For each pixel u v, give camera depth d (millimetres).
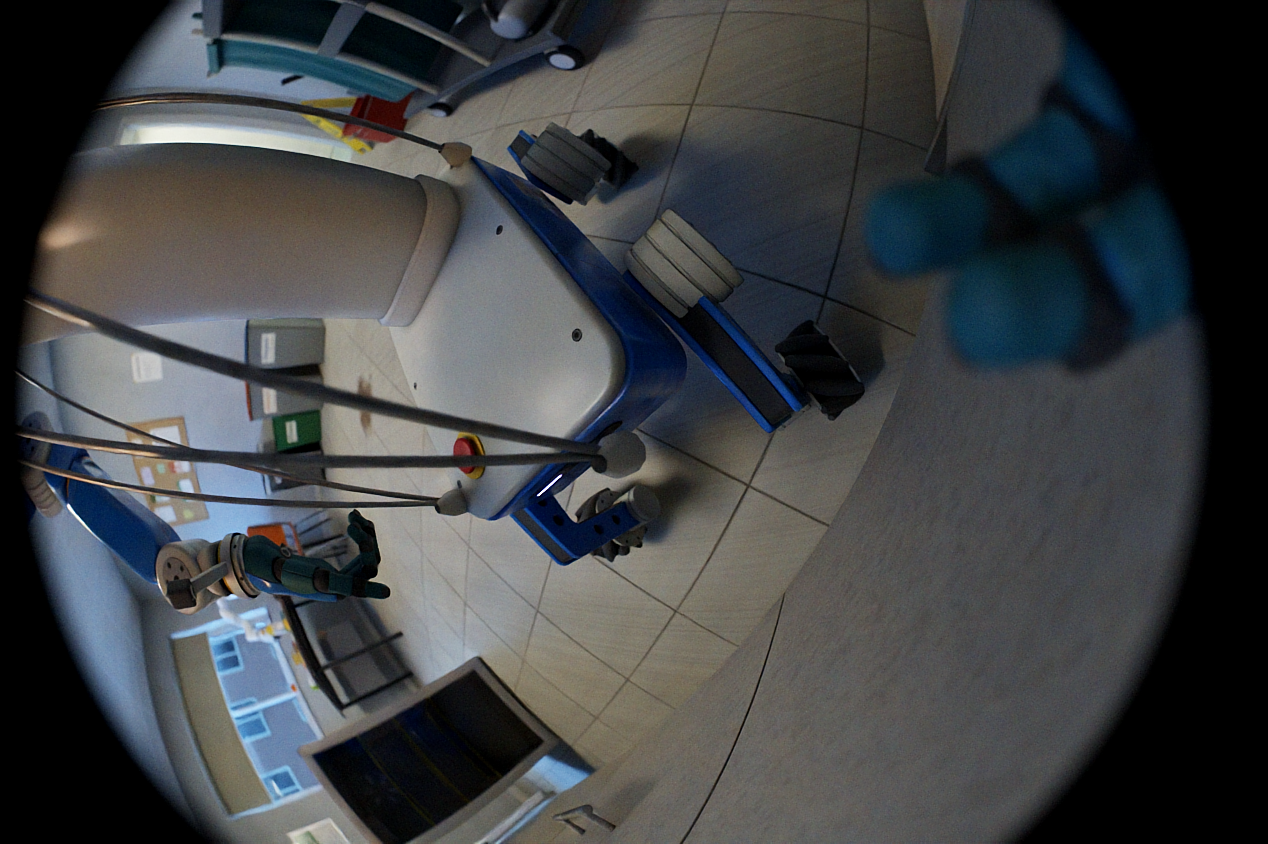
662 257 244
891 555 140
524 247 243
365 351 1311
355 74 502
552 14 427
